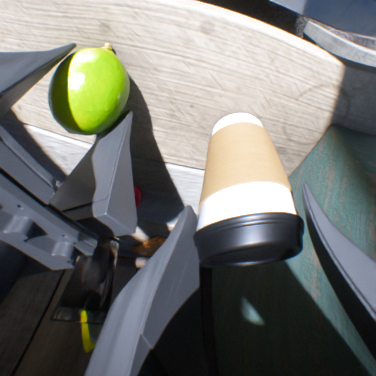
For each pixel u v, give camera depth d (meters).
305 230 0.160
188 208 0.120
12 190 0.055
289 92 0.153
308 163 0.186
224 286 0.264
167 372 0.071
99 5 0.128
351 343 0.124
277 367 0.168
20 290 0.441
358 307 0.059
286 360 0.160
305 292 0.147
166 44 0.143
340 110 0.155
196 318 0.095
